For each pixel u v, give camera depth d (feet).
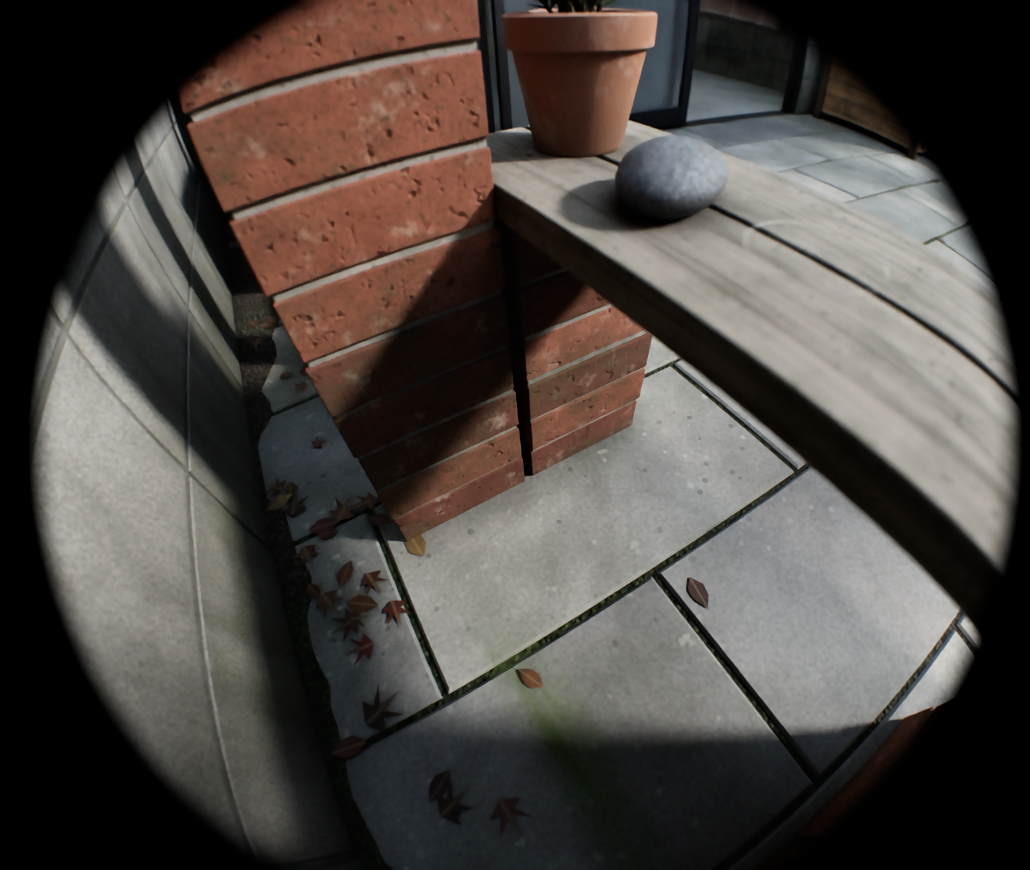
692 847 1.224
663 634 1.680
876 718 1.409
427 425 1.568
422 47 0.809
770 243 0.842
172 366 1.721
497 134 1.416
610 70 1.007
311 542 2.026
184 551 1.228
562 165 1.171
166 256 2.144
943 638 1.548
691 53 5.246
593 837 1.271
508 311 1.533
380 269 1.102
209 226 3.665
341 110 0.817
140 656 0.823
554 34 0.927
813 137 5.857
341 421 1.361
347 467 2.301
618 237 0.874
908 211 4.168
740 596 1.750
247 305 3.422
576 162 1.183
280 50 0.683
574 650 1.664
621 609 1.754
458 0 0.767
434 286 1.214
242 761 0.983
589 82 1.026
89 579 0.767
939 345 0.627
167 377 1.627
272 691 1.343
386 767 1.431
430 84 0.865
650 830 1.271
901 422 0.530
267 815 0.939
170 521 1.222
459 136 0.973
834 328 0.659
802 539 1.887
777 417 0.629
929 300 0.708
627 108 1.139
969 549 0.424
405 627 1.756
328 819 1.214
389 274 1.123
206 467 1.667
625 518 2.015
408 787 1.389
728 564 1.842
